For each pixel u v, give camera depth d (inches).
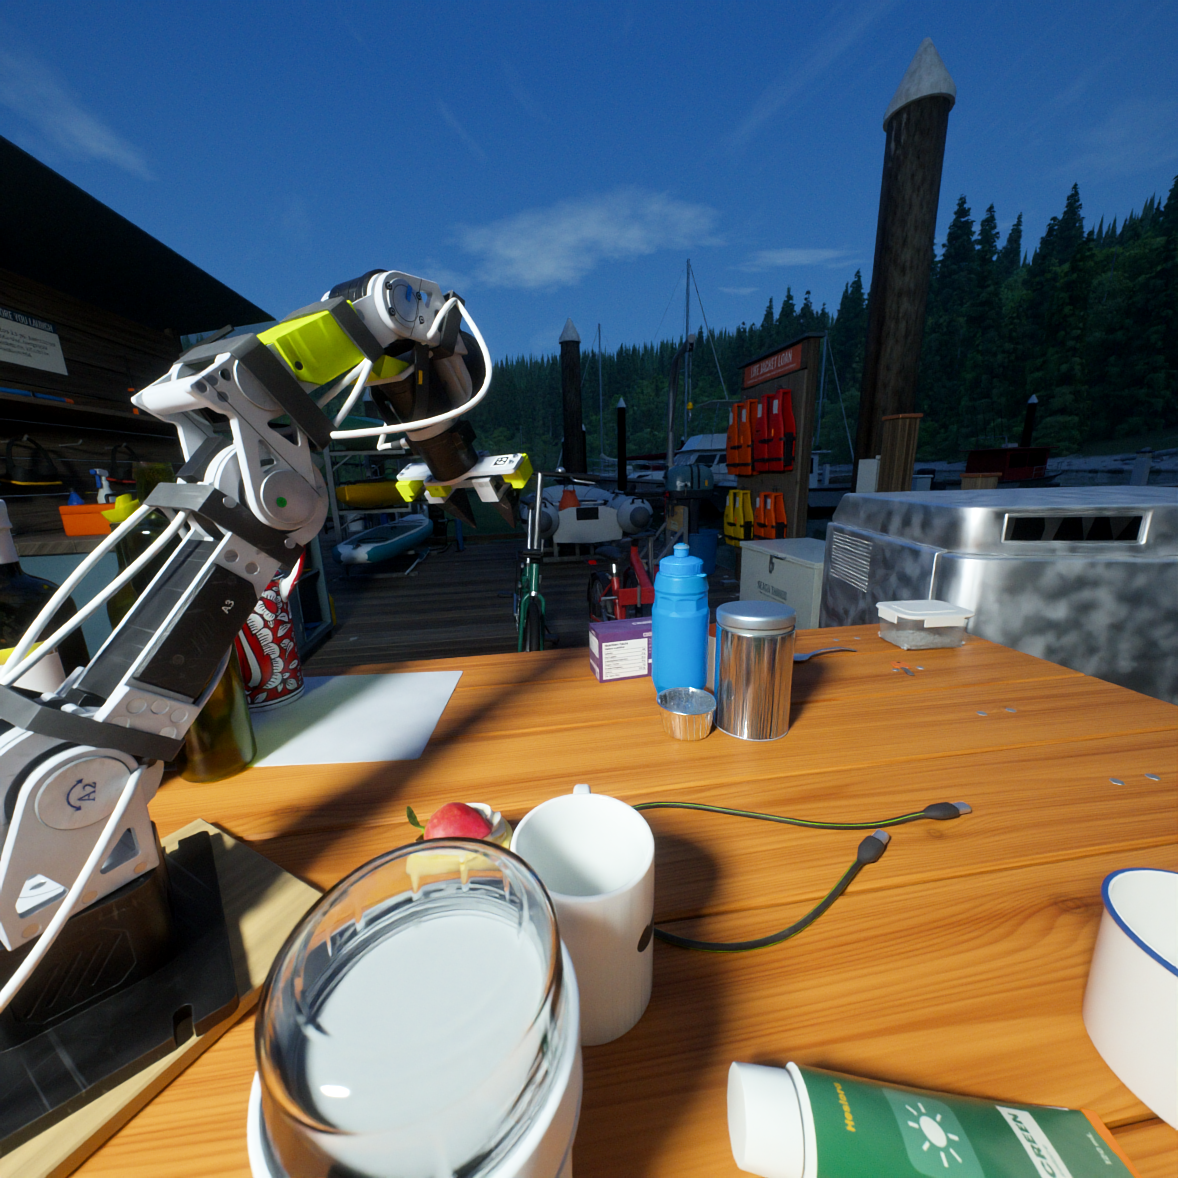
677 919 13.10
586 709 24.51
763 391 147.13
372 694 26.94
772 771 19.03
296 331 13.28
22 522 73.19
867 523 50.06
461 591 179.32
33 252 73.72
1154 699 23.53
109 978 10.59
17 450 73.13
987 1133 8.04
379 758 20.75
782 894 13.56
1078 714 22.41
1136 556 33.62
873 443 124.84
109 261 79.81
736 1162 8.02
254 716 24.88
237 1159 8.63
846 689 25.68
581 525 218.55
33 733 9.62
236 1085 9.69
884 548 45.64
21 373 74.48
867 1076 9.48
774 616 19.93
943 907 13.00
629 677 27.82
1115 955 9.26
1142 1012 8.78
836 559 56.39
